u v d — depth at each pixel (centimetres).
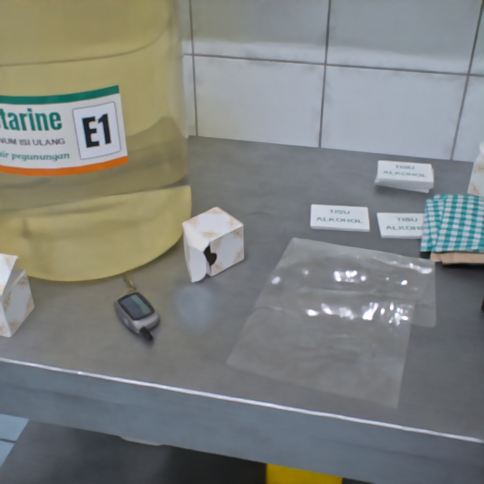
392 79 93.6
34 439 113.8
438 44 89.5
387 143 99.4
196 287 74.6
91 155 65.9
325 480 100.0
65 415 69.6
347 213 85.6
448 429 58.3
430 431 58.2
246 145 102.6
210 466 109.1
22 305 69.6
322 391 62.0
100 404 67.2
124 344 67.3
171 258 79.0
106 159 66.8
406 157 99.0
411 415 59.6
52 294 73.8
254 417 62.1
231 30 94.7
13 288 67.4
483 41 88.0
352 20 90.2
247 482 106.6
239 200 89.5
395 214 85.3
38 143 64.1
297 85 97.3
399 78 93.3
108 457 110.7
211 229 74.9
